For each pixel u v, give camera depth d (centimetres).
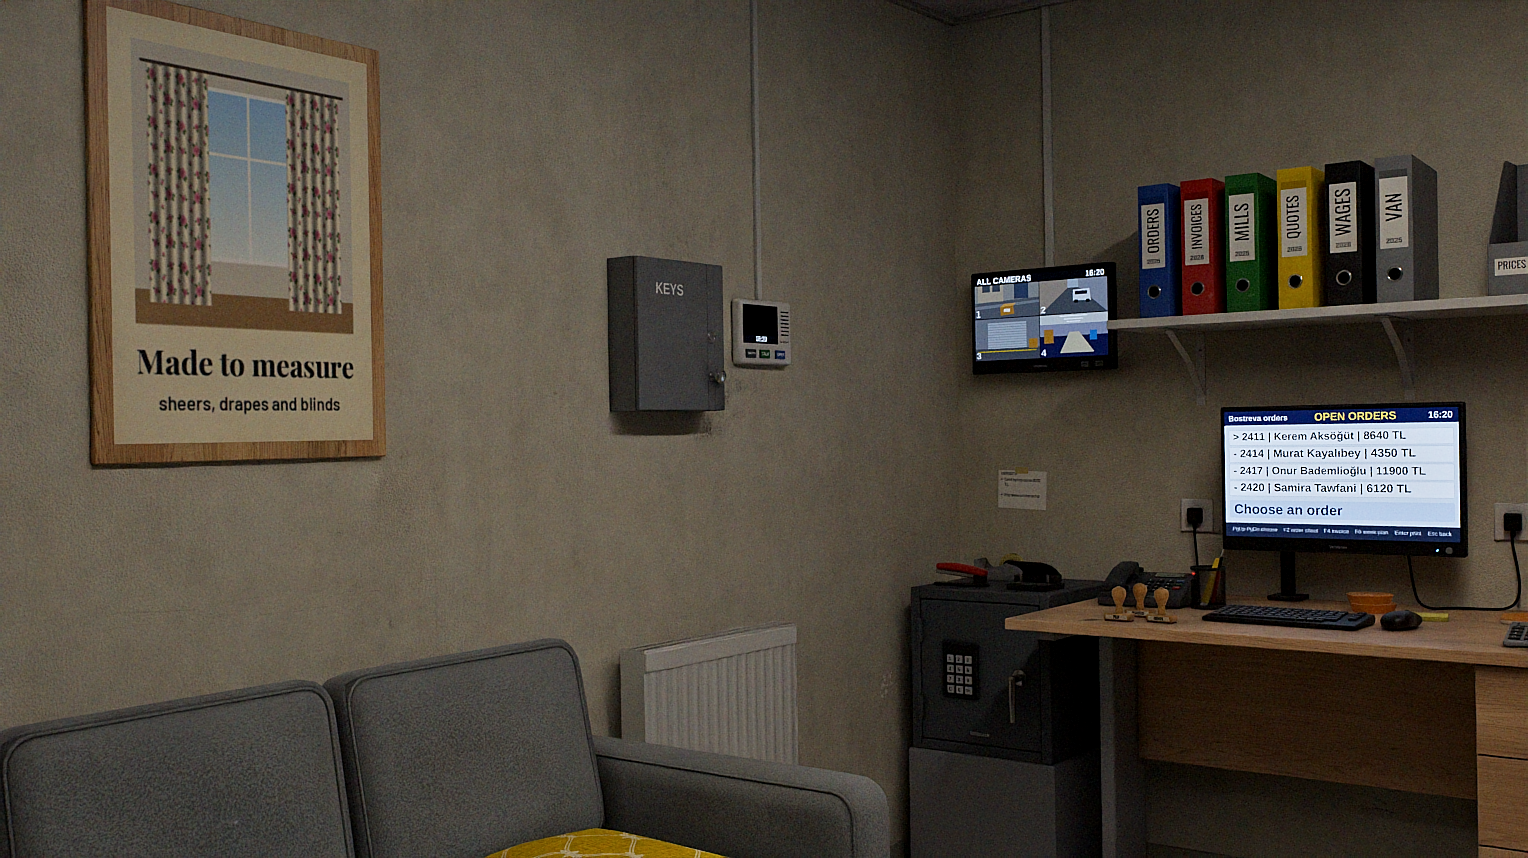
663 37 330.8
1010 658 377.6
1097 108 402.6
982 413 424.9
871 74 396.4
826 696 376.7
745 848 253.9
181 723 210.2
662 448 328.9
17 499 217.5
